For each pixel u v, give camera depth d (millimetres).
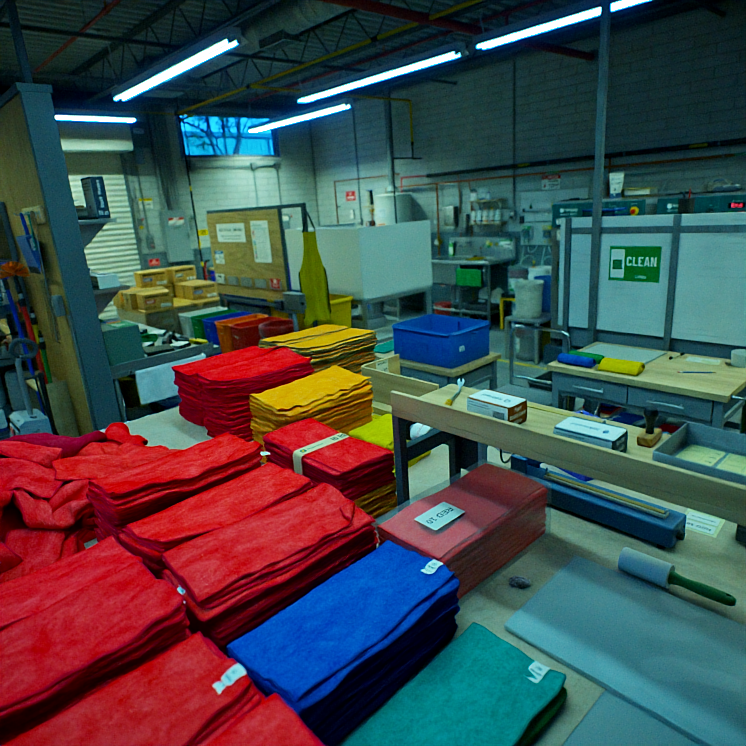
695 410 2643
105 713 763
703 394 2580
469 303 7758
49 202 2974
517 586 1221
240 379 2034
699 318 3112
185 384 2234
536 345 5771
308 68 6047
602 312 3512
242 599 1001
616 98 6113
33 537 1393
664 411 2751
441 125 7871
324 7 4468
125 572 1041
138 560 1107
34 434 1752
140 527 1243
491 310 7446
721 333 3050
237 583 1011
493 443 1186
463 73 7414
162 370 3564
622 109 6096
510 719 876
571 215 5223
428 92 7898
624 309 3406
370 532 1194
